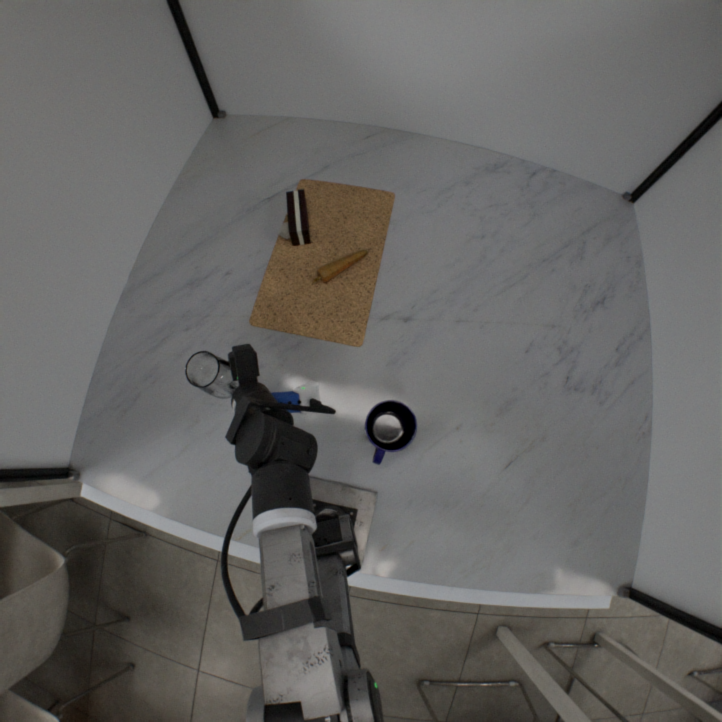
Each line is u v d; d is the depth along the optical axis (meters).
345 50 0.616
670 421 0.582
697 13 0.320
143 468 0.615
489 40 0.524
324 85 0.719
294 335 0.681
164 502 0.600
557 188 0.785
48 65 0.341
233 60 0.665
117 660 1.175
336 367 0.666
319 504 0.593
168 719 1.110
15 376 0.455
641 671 0.892
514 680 1.180
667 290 0.643
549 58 0.519
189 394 0.651
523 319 0.692
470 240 0.736
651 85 0.482
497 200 0.767
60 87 0.379
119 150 0.563
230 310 0.693
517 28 0.482
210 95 0.762
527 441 0.632
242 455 0.325
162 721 1.105
